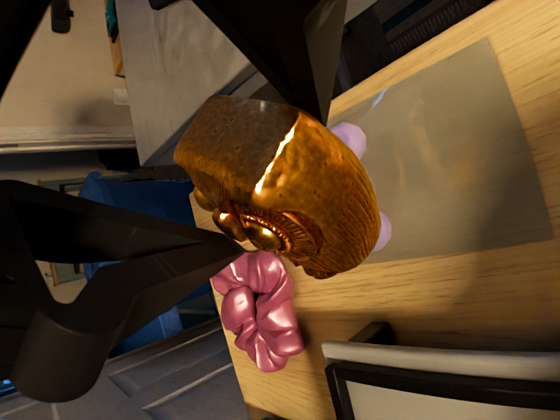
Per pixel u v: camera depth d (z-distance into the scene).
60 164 2.463
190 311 2.192
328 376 0.152
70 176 2.494
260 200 0.082
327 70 0.080
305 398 0.247
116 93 1.388
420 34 0.830
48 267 2.214
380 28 0.915
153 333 2.930
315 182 0.088
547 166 0.115
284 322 0.227
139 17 0.408
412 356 0.125
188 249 0.092
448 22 0.767
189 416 0.548
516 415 0.094
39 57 1.197
